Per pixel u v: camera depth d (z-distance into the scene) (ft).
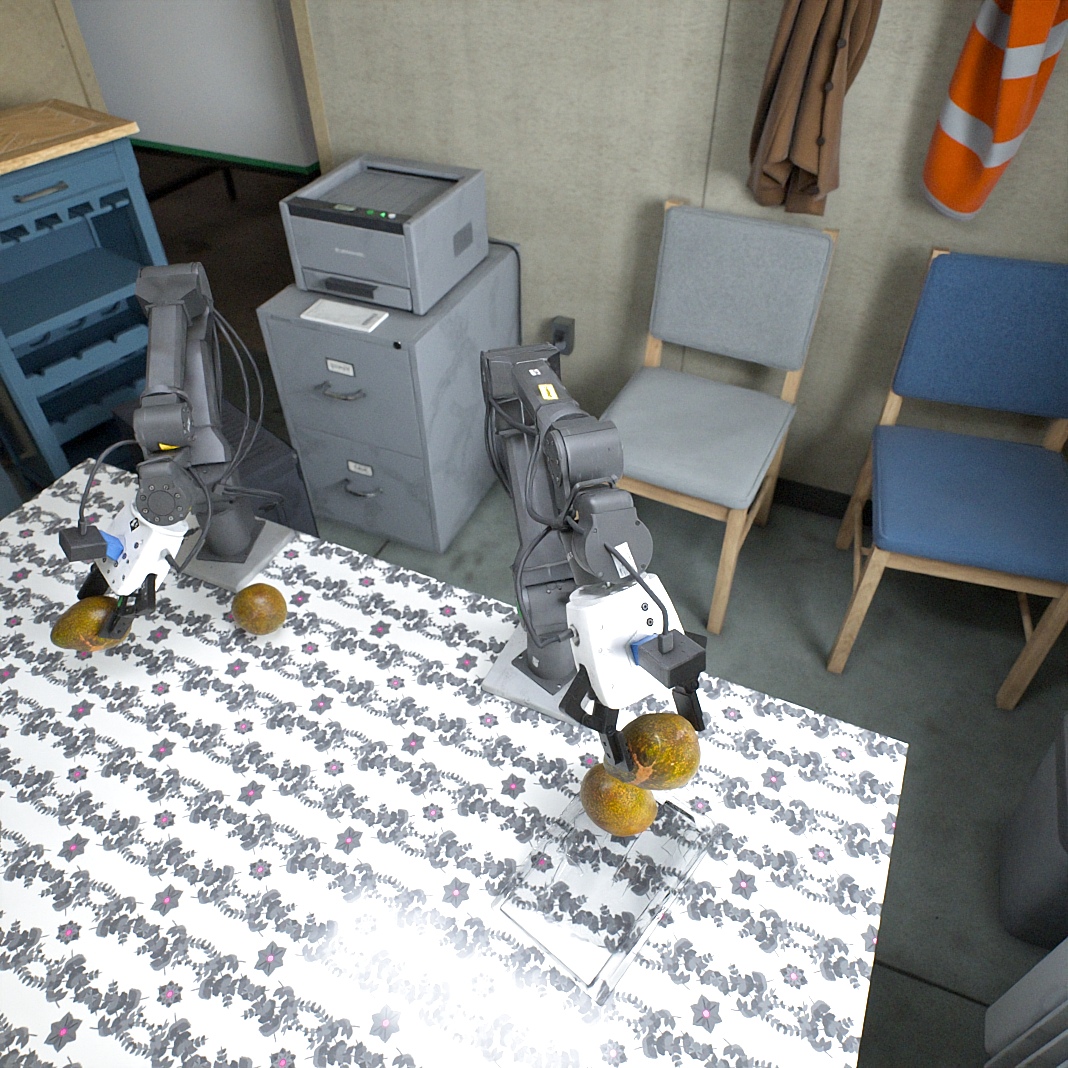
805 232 6.346
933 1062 4.860
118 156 7.136
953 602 7.520
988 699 6.739
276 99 8.626
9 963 2.782
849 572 7.813
